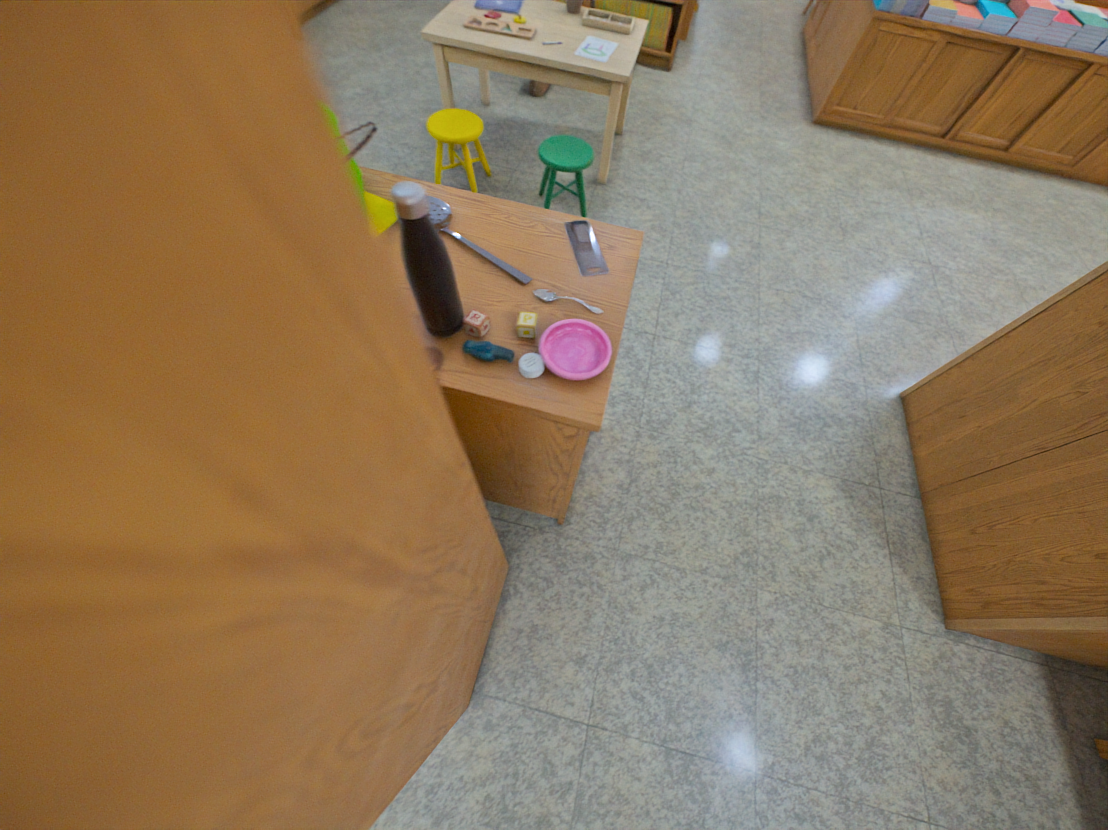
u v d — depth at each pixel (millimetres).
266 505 163
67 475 96
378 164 2150
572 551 1289
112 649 116
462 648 744
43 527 94
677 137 2518
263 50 117
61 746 109
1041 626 1031
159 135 97
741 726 1106
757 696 1142
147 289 103
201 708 155
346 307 181
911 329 1883
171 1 93
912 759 1101
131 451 108
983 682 1205
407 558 339
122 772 129
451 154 2099
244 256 127
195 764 159
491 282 795
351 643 272
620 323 771
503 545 1281
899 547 1381
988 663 1230
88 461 99
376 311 205
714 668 1166
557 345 724
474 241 846
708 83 2897
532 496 1117
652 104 2689
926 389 1571
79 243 88
